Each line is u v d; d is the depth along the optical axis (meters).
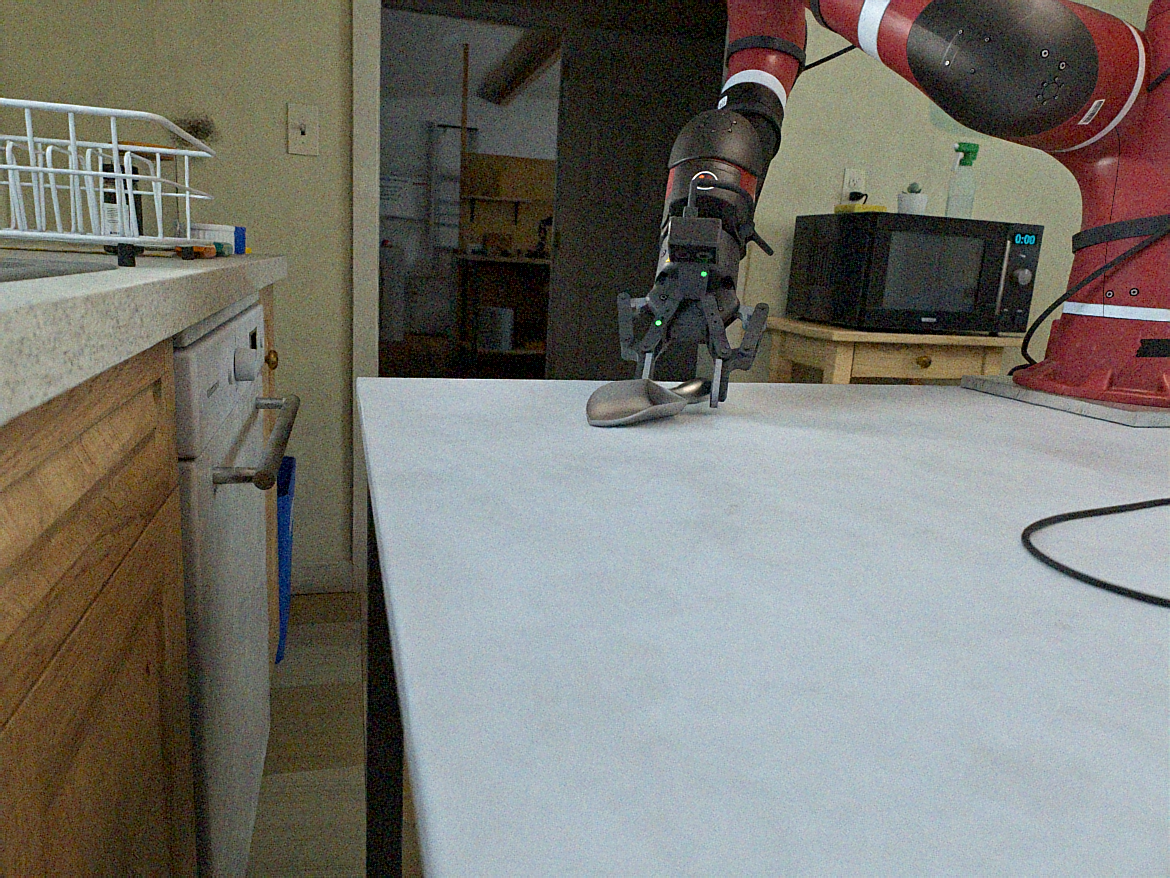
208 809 0.811
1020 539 0.405
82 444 0.486
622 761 0.207
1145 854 0.184
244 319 1.050
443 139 8.689
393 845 0.843
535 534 0.370
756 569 0.343
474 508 0.402
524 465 0.489
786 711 0.235
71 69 1.820
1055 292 2.666
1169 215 0.790
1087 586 0.347
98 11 1.810
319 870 1.247
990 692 0.252
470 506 0.404
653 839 0.179
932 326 2.039
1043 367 0.887
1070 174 2.582
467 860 0.170
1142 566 0.376
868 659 0.269
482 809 0.186
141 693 0.600
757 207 2.325
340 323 2.091
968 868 0.176
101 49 1.827
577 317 4.241
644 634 0.278
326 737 1.582
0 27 1.769
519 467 0.484
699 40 4.041
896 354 2.104
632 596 0.308
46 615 0.408
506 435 0.566
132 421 0.585
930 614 0.308
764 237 2.351
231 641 0.957
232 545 0.965
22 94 1.806
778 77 1.074
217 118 1.917
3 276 0.435
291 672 1.812
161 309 0.536
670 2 4.108
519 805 0.188
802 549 0.371
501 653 0.258
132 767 0.573
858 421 0.700
